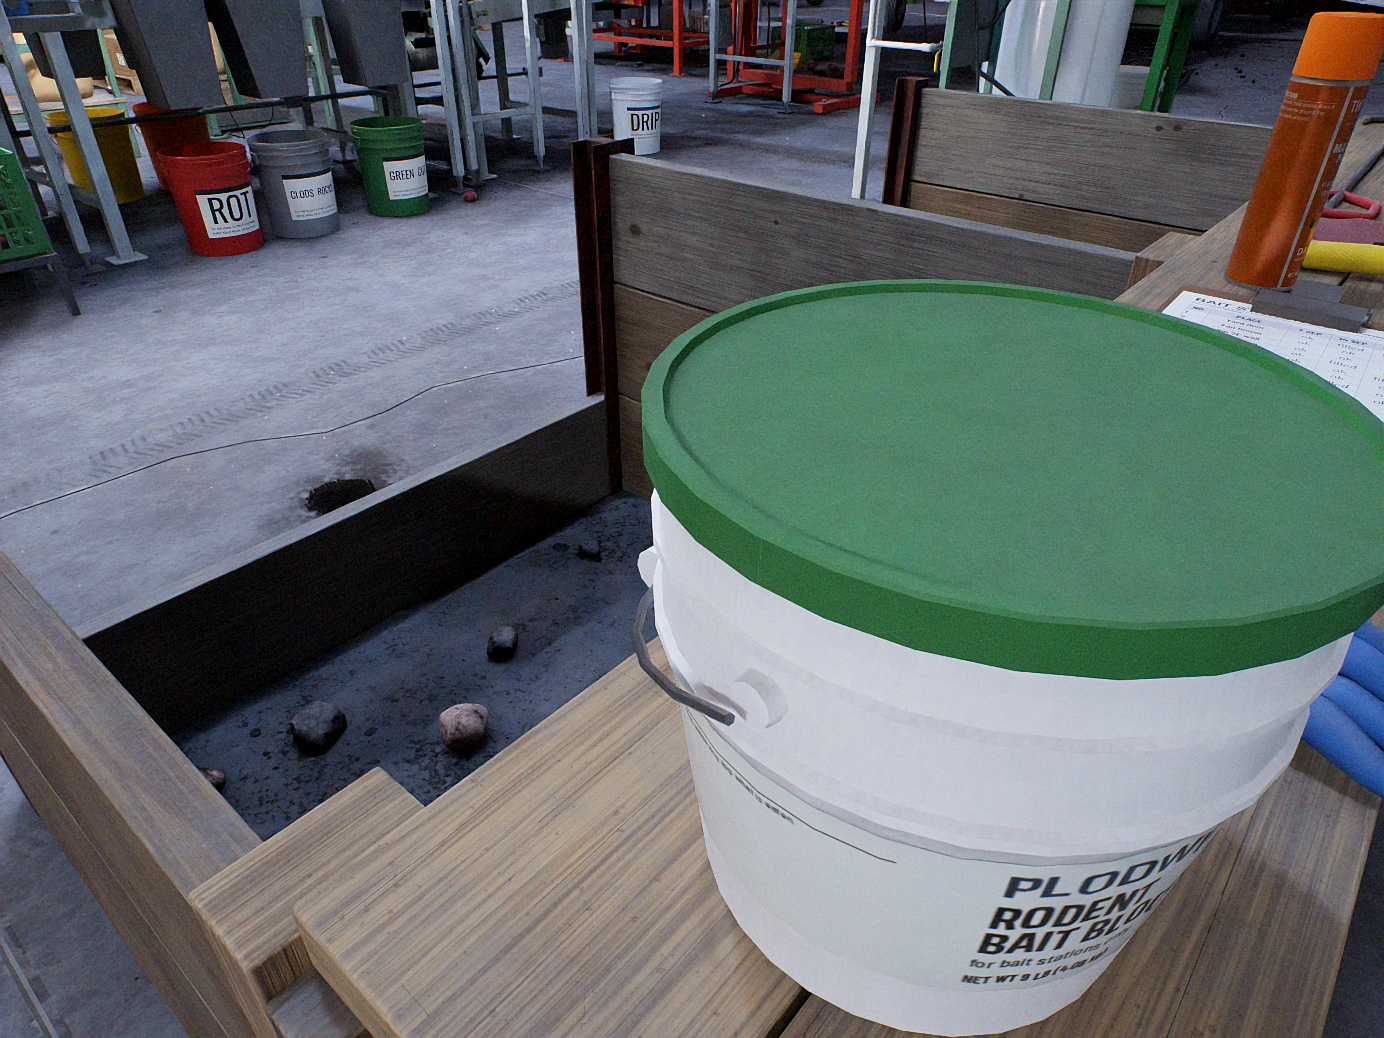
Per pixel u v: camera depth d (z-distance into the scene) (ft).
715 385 0.873
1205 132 6.636
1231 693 0.640
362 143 12.488
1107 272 3.801
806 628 0.680
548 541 6.093
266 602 4.726
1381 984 3.554
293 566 4.773
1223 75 27.255
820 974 0.955
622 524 6.276
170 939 1.774
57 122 12.744
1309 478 0.731
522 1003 0.980
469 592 5.616
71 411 7.674
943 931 0.809
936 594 0.582
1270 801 1.220
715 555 0.695
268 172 11.579
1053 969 0.865
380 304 9.950
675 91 23.565
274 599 4.757
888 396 0.855
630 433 6.318
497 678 4.970
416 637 5.254
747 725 0.777
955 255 4.211
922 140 8.052
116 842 1.638
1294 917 1.076
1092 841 0.688
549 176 15.259
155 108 14.163
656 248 5.432
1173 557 0.636
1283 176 2.813
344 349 8.869
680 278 5.406
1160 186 6.973
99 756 1.441
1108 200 7.257
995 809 0.688
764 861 0.892
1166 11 12.847
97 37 12.587
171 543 6.037
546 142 17.725
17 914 3.771
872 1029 0.962
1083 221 7.443
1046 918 0.785
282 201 11.774
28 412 7.652
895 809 0.709
